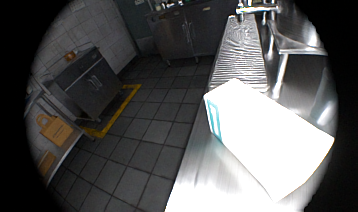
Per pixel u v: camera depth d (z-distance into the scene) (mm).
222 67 483
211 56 2358
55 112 1780
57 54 1727
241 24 726
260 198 222
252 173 246
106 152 1547
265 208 209
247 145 204
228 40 623
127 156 1428
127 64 3006
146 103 1964
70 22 1812
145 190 1133
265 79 386
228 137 258
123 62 2907
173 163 1235
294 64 424
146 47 3088
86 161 1536
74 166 1533
